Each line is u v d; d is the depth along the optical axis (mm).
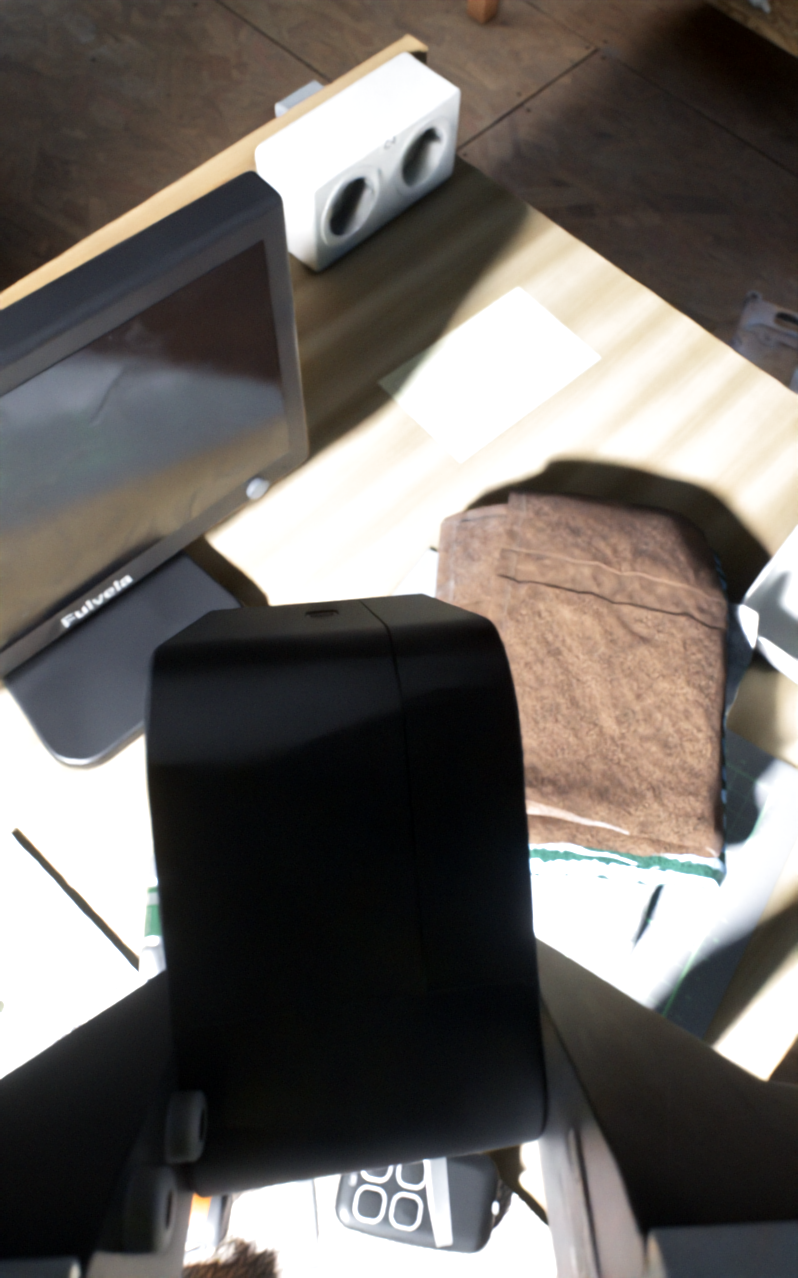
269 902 93
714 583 483
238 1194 389
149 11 1838
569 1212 90
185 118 1723
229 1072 94
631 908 432
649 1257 66
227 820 92
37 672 466
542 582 464
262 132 566
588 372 585
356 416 558
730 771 482
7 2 1818
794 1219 69
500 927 97
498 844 97
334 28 1858
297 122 561
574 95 1829
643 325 604
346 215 602
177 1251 93
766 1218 69
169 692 94
